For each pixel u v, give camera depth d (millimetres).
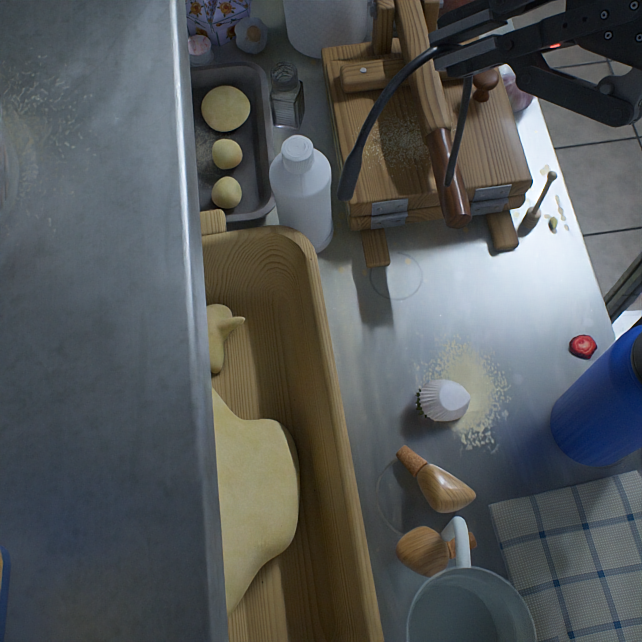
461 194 748
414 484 755
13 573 218
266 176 908
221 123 946
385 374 808
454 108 863
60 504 226
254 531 662
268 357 802
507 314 833
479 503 745
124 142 285
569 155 1978
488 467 760
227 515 648
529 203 894
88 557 219
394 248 875
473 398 792
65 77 300
